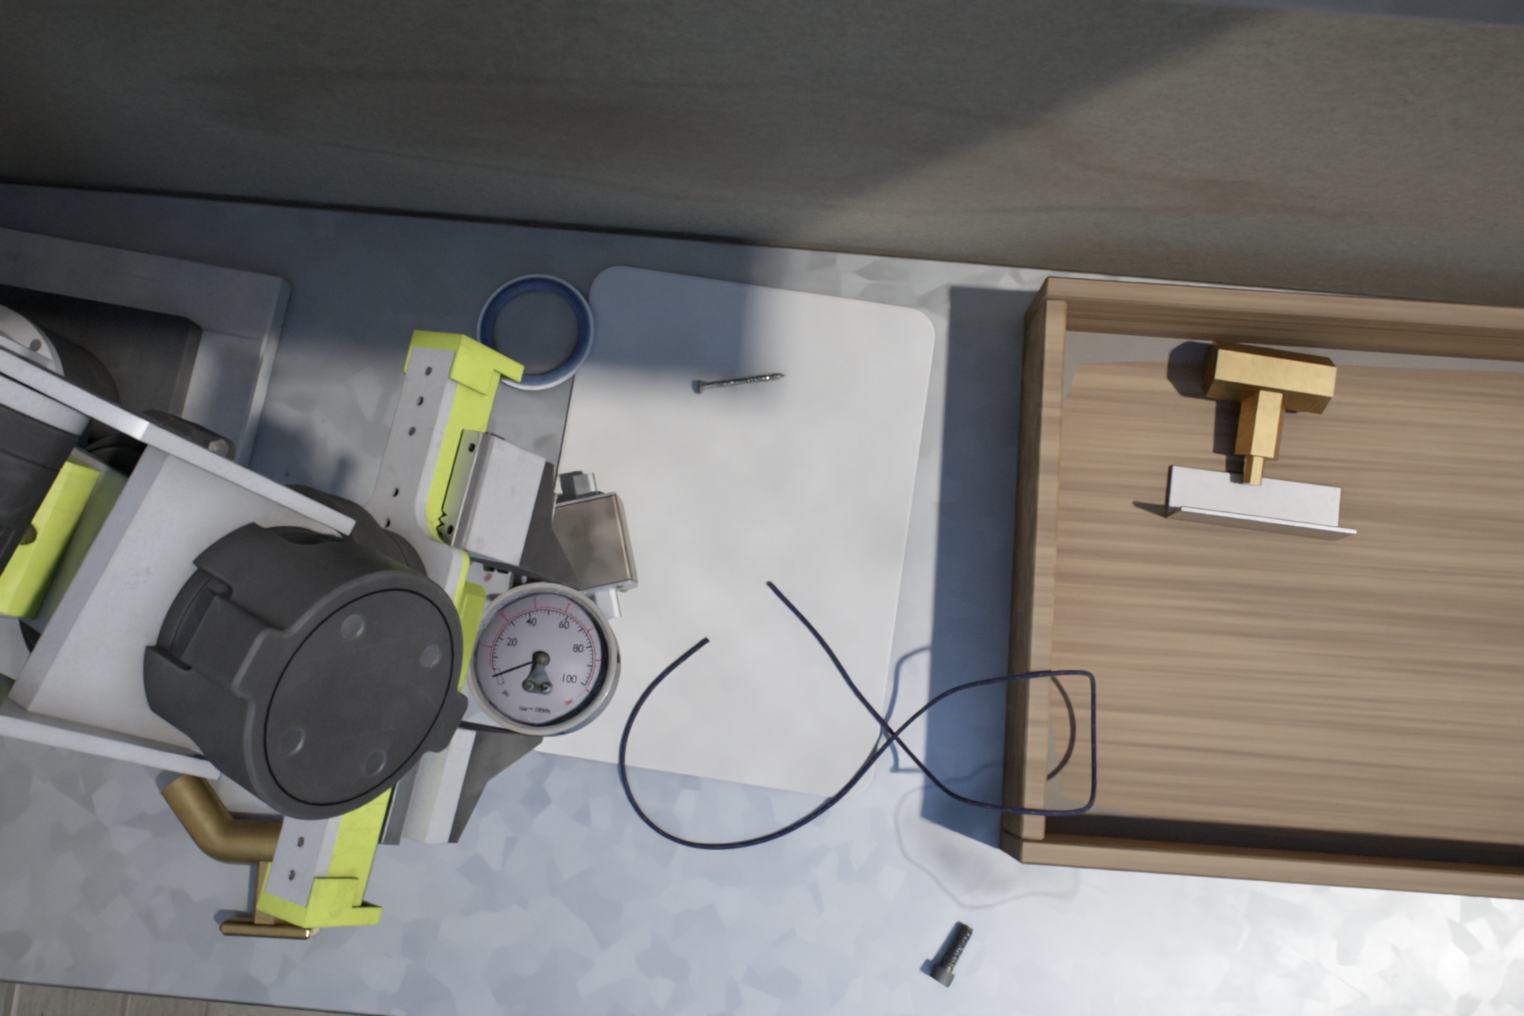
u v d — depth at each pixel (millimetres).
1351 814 752
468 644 433
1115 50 556
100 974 752
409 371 450
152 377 764
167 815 763
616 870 758
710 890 756
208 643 298
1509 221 692
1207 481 775
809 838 760
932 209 744
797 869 758
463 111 671
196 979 751
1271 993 747
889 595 776
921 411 791
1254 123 609
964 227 767
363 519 406
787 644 772
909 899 755
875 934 753
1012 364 797
